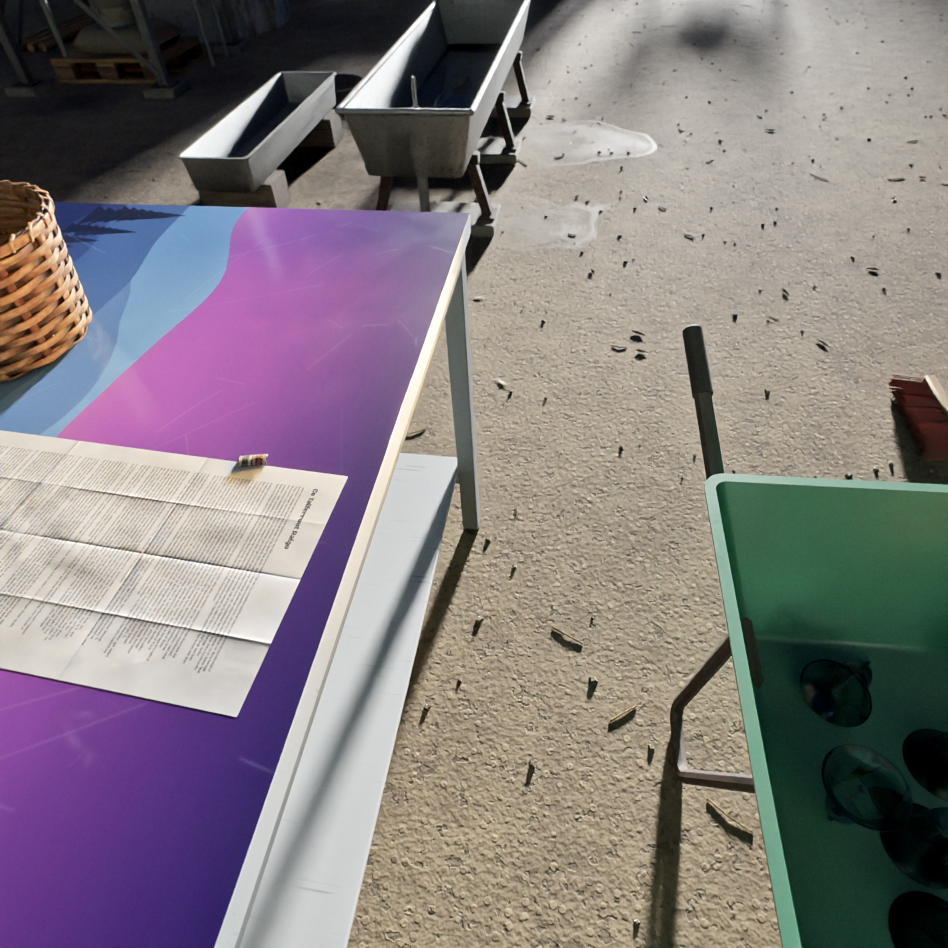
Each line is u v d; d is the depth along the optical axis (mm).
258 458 693
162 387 793
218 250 1032
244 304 917
